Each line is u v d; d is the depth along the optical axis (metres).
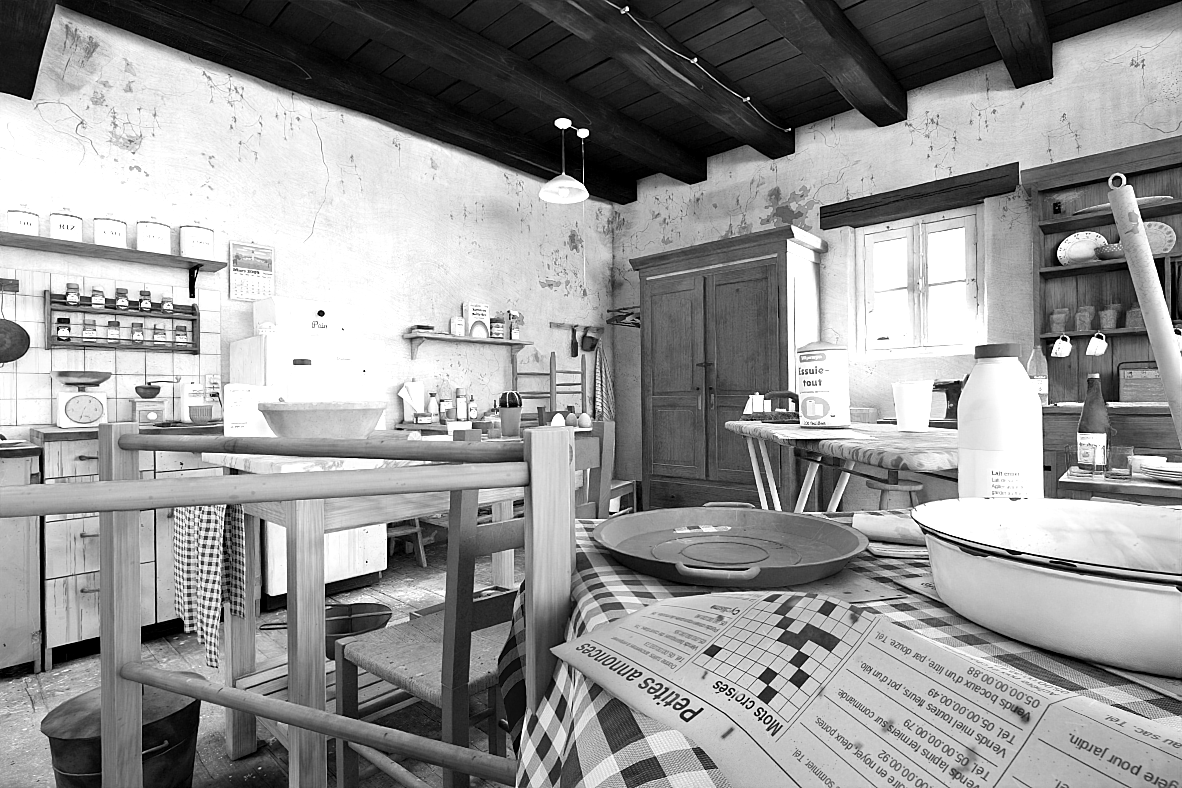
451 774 0.982
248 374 2.767
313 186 3.340
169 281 2.841
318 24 2.893
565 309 4.790
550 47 3.105
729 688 0.330
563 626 0.568
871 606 0.529
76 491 0.456
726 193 4.449
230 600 1.267
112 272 2.684
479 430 0.972
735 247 3.809
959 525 0.593
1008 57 2.933
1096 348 2.756
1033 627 0.426
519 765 0.549
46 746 1.644
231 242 3.025
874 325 3.849
